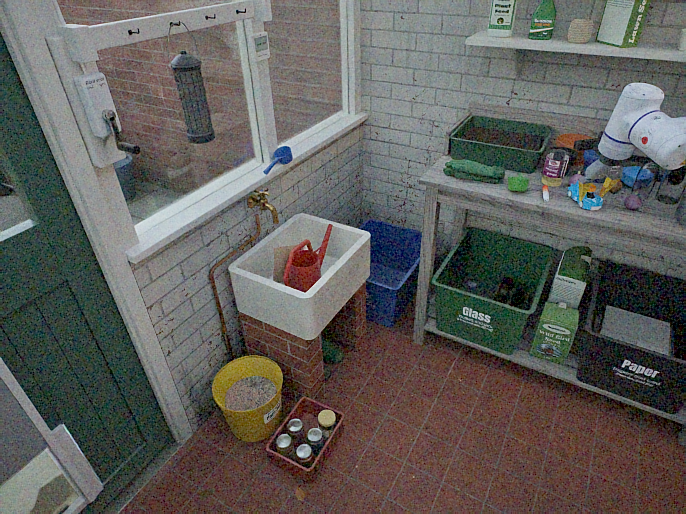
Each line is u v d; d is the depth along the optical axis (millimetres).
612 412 1856
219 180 1690
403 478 1649
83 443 1431
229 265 1684
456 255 2146
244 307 1736
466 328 1986
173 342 1572
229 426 1841
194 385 1737
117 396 1498
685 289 1895
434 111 2118
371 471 1673
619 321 1944
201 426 1843
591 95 1763
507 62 1853
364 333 2173
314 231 1975
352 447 1753
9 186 3486
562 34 1708
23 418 1209
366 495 1602
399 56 2067
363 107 2296
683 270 1923
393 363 2093
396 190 2455
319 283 1585
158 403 1654
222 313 1731
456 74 1980
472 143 1731
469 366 2069
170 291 1494
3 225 3210
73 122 1073
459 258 2209
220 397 1738
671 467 1661
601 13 1617
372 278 2608
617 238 1459
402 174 2384
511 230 2232
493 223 2262
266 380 1840
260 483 1645
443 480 1640
